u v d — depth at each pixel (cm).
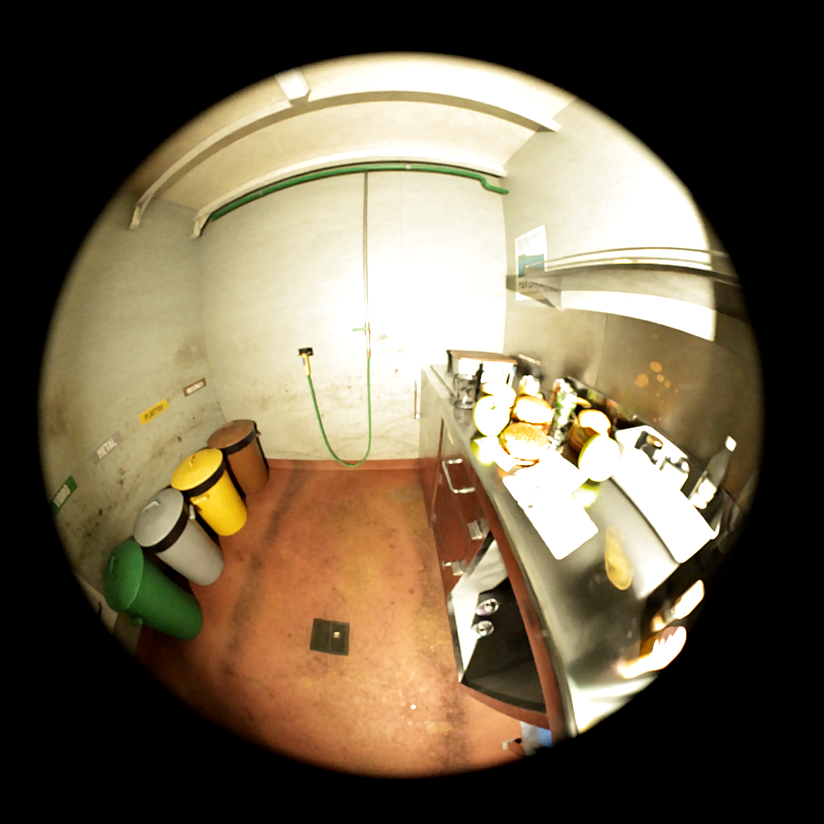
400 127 33.2
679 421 20.2
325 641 51.9
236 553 85.1
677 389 20.5
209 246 74.9
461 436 49.8
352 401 142.7
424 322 120.6
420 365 133.4
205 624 34.6
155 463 64.3
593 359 54.9
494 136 30.1
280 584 75.6
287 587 75.1
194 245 65.2
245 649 33.8
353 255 98.7
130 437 46.0
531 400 46.9
